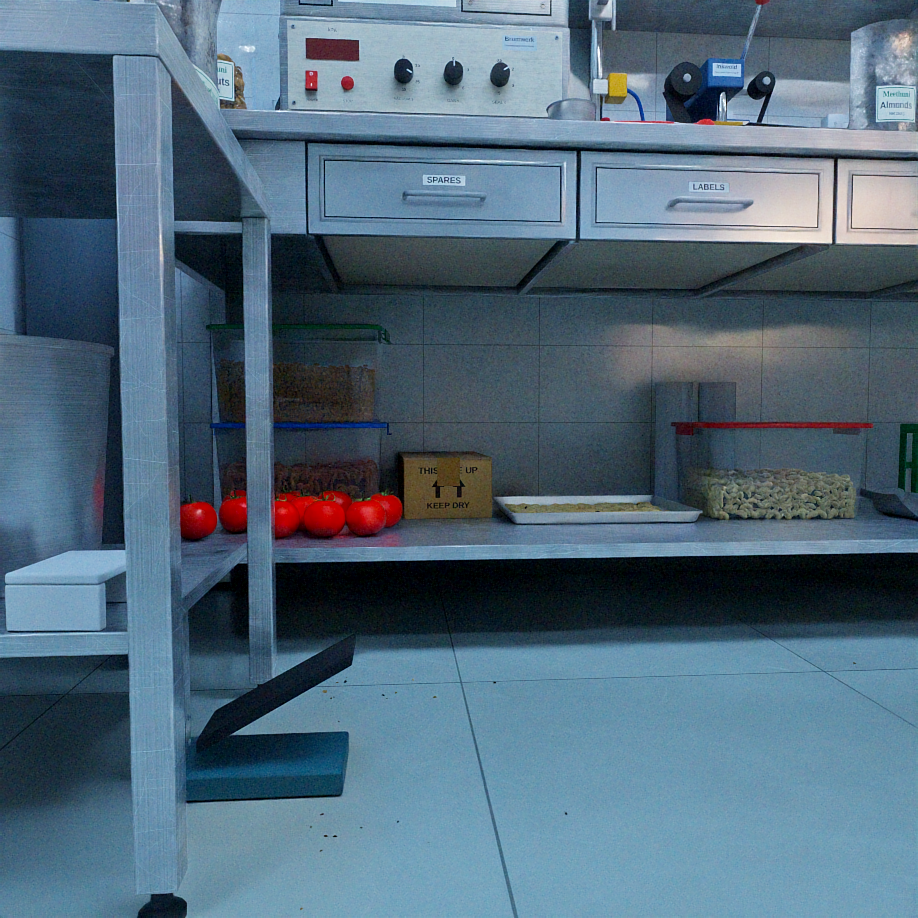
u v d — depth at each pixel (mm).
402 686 1180
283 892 673
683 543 1321
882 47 1344
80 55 584
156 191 590
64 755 942
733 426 1567
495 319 1950
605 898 665
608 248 1403
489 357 1954
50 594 639
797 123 1987
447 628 1497
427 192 1213
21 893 672
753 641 1413
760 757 937
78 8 577
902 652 1348
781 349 2019
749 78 1970
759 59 1969
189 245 1515
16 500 754
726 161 1286
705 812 808
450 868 709
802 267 1586
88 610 641
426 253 1448
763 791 853
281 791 832
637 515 1540
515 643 1400
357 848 741
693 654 1336
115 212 1042
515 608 1651
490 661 1299
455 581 1915
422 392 1945
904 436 1800
